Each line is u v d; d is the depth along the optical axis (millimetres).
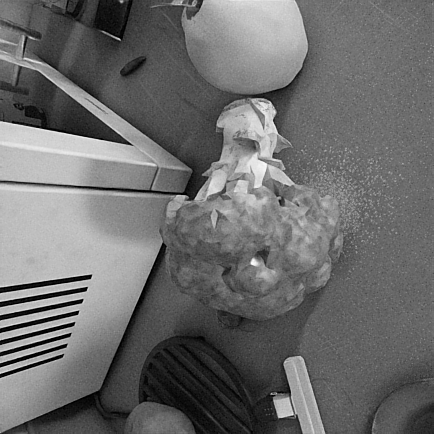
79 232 320
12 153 242
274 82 289
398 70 267
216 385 363
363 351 288
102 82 503
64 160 271
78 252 332
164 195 371
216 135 377
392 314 274
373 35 278
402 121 266
